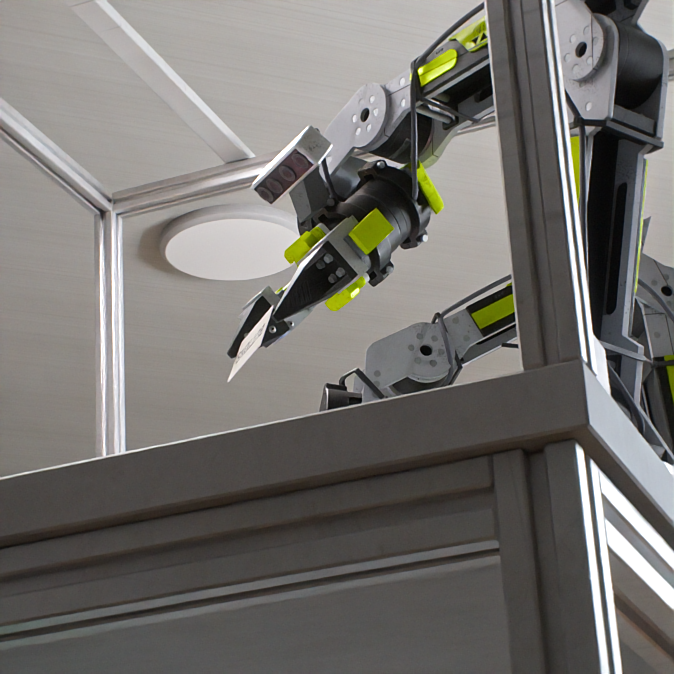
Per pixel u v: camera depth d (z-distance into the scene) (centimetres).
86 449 551.0
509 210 91.9
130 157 393.7
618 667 86.8
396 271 452.3
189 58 360.0
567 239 90.3
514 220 91.6
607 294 138.9
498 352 502.3
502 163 92.9
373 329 483.3
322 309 470.0
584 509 86.7
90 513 95.1
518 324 89.6
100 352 259.9
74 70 361.6
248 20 349.2
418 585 109.3
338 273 143.4
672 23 359.1
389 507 90.7
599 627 84.9
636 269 137.5
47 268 439.6
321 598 110.6
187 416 531.7
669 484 102.3
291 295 143.8
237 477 92.6
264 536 93.2
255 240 424.7
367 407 91.2
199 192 263.6
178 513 94.5
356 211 151.9
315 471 91.1
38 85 365.8
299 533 92.5
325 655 123.1
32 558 96.7
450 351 172.5
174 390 513.3
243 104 376.7
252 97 374.4
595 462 91.3
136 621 96.9
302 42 357.1
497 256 448.0
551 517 86.9
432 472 89.8
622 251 137.8
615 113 135.0
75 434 539.3
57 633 98.1
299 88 372.3
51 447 547.7
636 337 183.2
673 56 241.8
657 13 355.6
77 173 260.5
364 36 356.5
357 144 156.2
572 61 137.6
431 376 171.7
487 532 87.8
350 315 474.4
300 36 355.2
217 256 431.1
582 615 84.7
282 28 352.3
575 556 85.8
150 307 462.8
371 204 153.1
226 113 379.5
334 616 114.4
